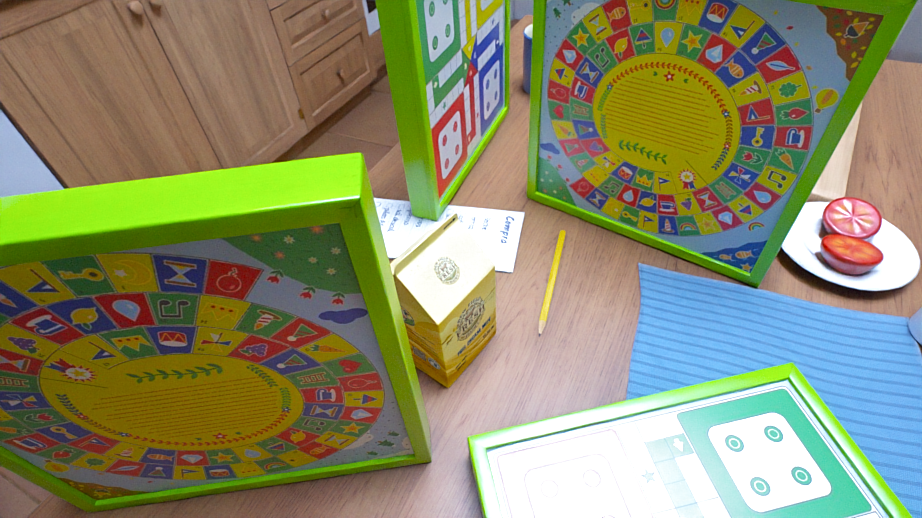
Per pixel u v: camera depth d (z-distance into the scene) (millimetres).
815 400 404
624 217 588
